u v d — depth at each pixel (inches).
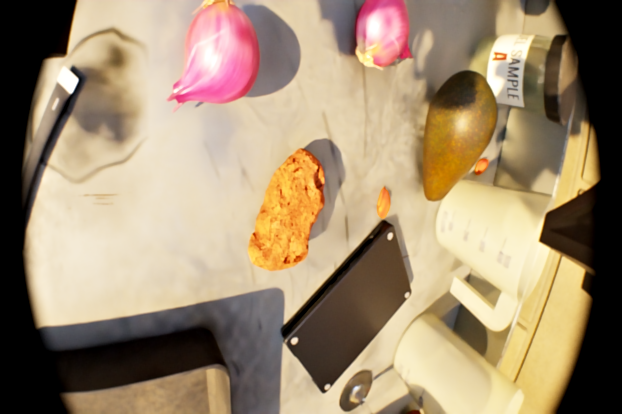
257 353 10.11
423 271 13.83
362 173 10.16
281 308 10.07
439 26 10.04
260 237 7.66
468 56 11.27
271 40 7.37
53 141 5.49
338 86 8.72
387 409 16.26
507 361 16.37
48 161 5.53
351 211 10.41
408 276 13.31
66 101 5.32
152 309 7.77
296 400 11.91
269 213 7.48
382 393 15.35
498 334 14.59
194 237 7.83
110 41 5.60
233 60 5.62
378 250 10.77
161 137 6.73
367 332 11.90
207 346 7.69
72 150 5.77
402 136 10.62
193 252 7.94
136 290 7.40
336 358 11.38
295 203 7.47
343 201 10.09
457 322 17.20
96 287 6.83
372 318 11.79
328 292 10.19
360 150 9.83
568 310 12.95
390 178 10.92
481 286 15.70
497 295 14.74
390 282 11.70
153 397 8.35
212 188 7.71
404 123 10.48
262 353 10.23
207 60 5.53
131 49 5.87
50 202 5.76
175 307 8.11
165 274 7.70
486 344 15.26
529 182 13.10
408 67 9.85
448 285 15.53
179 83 6.05
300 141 8.61
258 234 7.77
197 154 7.27
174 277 7.85
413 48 9.73
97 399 7.41
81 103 5.61
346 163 9.69
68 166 5.81
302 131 8.55
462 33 10.74
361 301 11.12
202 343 7.77
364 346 12.08
